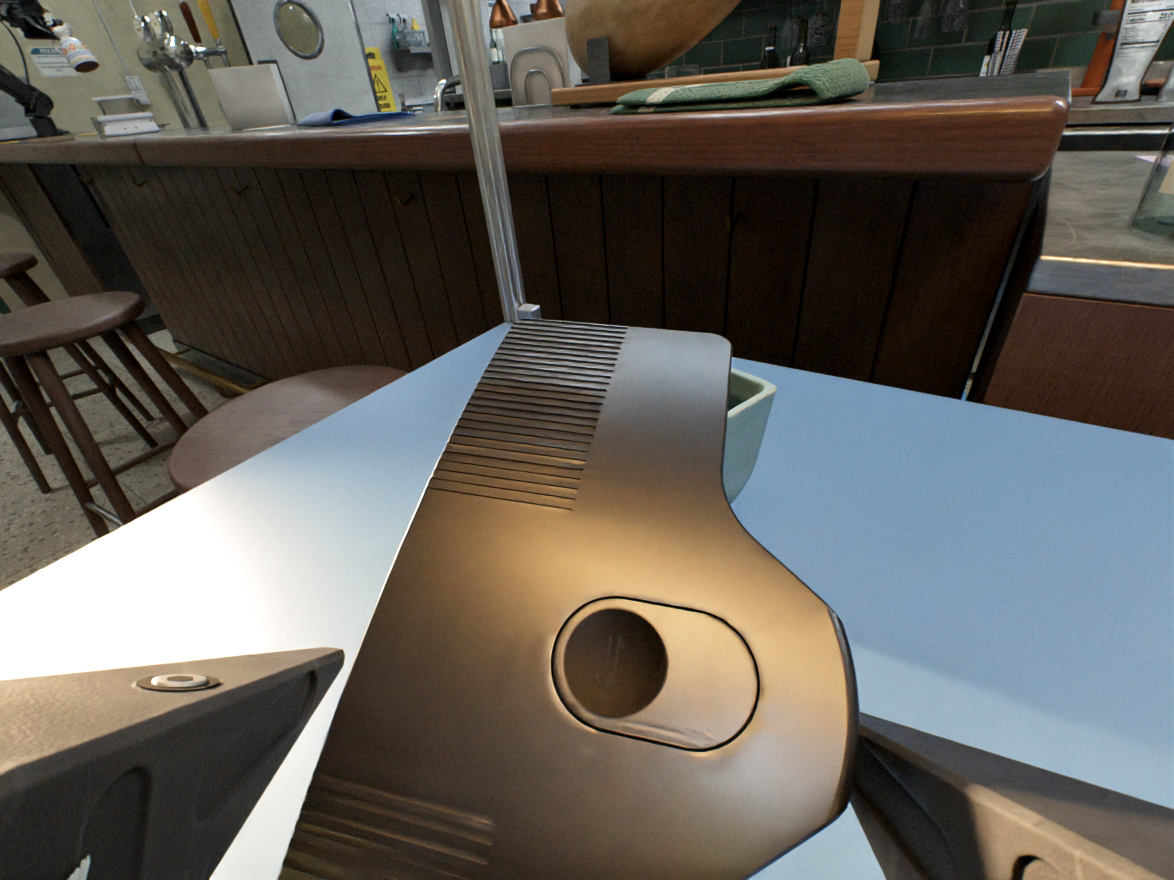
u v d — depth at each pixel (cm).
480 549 8.6
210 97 394.7
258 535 33.1
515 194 105.0
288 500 35.8
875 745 7.5
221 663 7.2
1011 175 40.3
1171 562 26.1
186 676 6.1
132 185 210.9
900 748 7.1
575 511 8.9
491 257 117.4
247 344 224.8
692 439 9.6
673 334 11.9
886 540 28.7
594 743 7.1
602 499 9.0
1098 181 60.0
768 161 49.1
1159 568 25.9
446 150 70.5
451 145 69.6
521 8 595.1
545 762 7.0
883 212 71.4
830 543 28.9
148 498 187.4
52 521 180.7
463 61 46.1
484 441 10.0
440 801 7.0
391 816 7.0
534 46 97.1
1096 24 168.9
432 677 7.7
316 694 8.1
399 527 32.7
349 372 84.1
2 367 196.4
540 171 64.3
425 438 40.8
